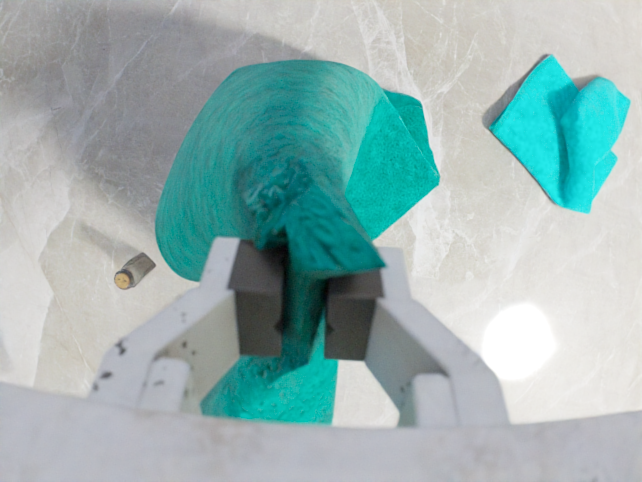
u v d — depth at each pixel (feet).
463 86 1.350
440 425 0.186
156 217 1.004
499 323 1.467
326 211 0.261
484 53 1.341
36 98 1.241
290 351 0.312
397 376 0.256
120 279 1.130
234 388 0.348
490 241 1.425
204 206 0.586
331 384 0.398
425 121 1.281
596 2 1.346
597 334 1.517
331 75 0.756
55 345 1.350
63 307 1.336
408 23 1.310
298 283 0.272
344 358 0.291
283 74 0.652
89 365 1.369
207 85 1.287
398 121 1.251
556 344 1.503
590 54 1.370
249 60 1.288
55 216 1.297
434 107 1.352
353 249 0.247
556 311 1.484
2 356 1.338
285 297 0.314
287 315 0.296
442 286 1.430
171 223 0.853
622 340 1.536
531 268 1.451
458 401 0.197
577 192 1.330
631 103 1.408
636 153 1.435
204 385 0.263
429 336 0.232
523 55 1.352
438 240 1.409
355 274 0.274
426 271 1.419
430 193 1.386
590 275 1.479
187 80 1.280
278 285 0.263
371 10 1.296
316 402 0.382
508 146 1.361
